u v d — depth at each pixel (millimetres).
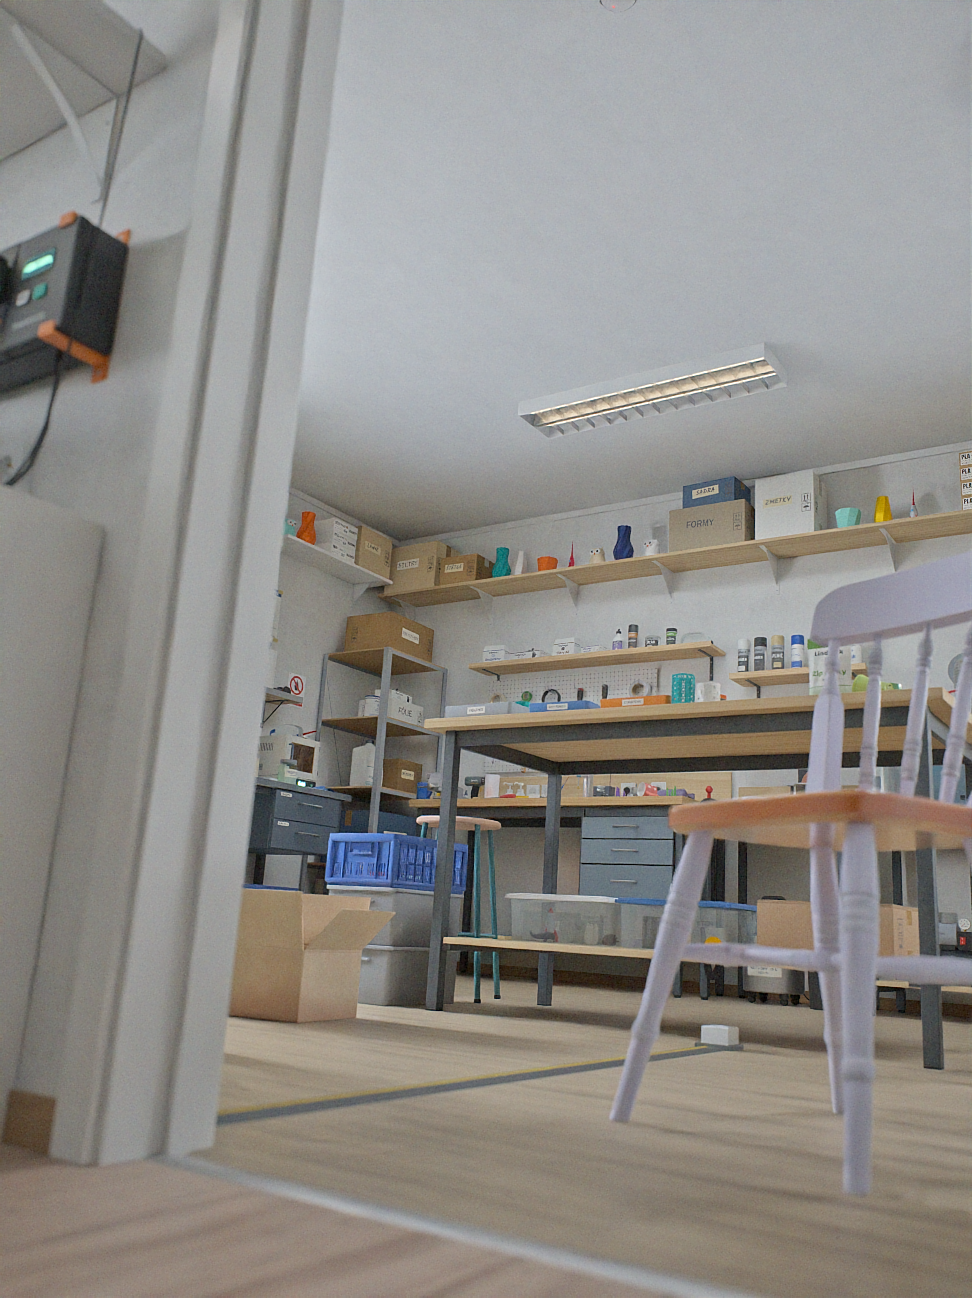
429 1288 811
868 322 4422
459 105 3388
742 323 4486
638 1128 1537
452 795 3522
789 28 3027
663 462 5847
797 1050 2819
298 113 1509
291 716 6335
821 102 3285
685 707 3082
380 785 6146
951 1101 2023
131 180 1556
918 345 4567
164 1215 959
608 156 3570
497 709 3493
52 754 1292
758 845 5481
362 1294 789
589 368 4920
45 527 1311
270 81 1485
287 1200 1034
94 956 1184
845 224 3832
